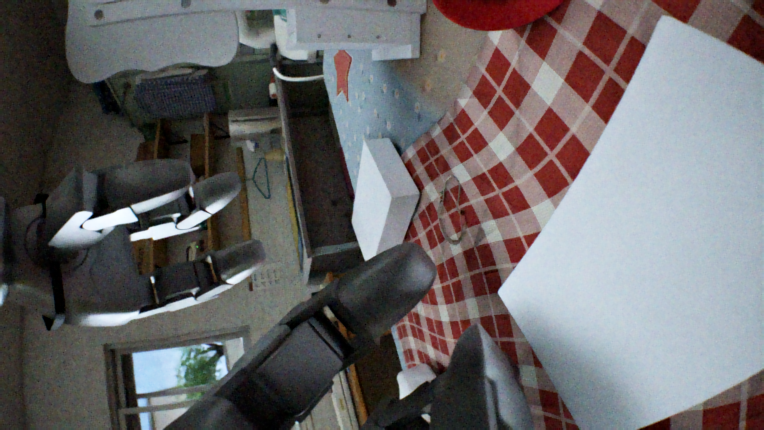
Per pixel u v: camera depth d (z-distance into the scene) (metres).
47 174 1.772
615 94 0.078
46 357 1.289
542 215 0.113
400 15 0.171
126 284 0.161
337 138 2.348
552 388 0.111
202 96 1.871
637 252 0.060
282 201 2.107
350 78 0.330
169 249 1.787
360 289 0.101
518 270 0.100
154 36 0.133
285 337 0.097
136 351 1.532
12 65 1.406
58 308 0.122
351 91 0.333
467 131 0.151
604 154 0.066
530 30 0.103
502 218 0.136
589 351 0.073
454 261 0.180
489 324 0.153
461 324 0.179
